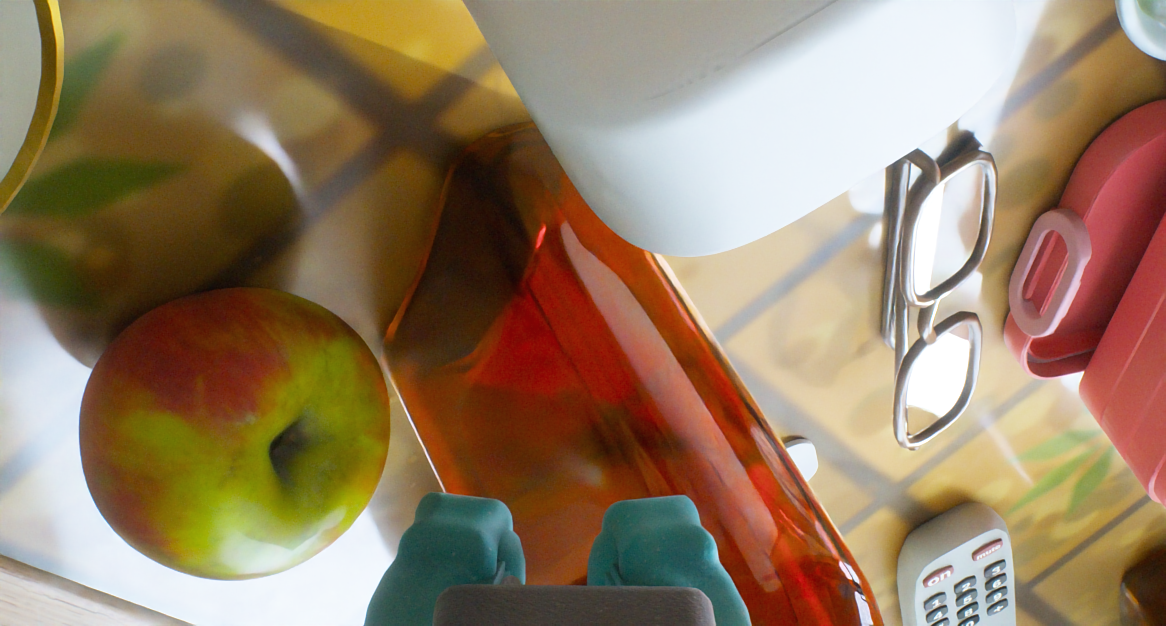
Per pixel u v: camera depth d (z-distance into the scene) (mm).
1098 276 631
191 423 407
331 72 421
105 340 454
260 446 416
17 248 420
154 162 418
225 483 410
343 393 430
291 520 426
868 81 342
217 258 450
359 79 427
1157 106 565
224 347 414
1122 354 626
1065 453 727
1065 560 806
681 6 334
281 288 467
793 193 357
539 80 340
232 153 427
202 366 411
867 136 354
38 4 314
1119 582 854
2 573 502
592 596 205
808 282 564
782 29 326
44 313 438
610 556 282
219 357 412
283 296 436
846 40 330
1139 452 626
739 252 538
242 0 395
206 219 439
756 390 596
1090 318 650
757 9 327
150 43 393
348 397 431
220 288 458
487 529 279
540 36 342
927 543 708
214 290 439
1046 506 756
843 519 687
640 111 330
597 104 332
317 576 569
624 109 330
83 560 514
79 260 431
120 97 401
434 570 276
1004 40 360
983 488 718
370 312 489
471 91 445
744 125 336
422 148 452
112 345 430
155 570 532
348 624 596
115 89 398
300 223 453
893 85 346
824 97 340
